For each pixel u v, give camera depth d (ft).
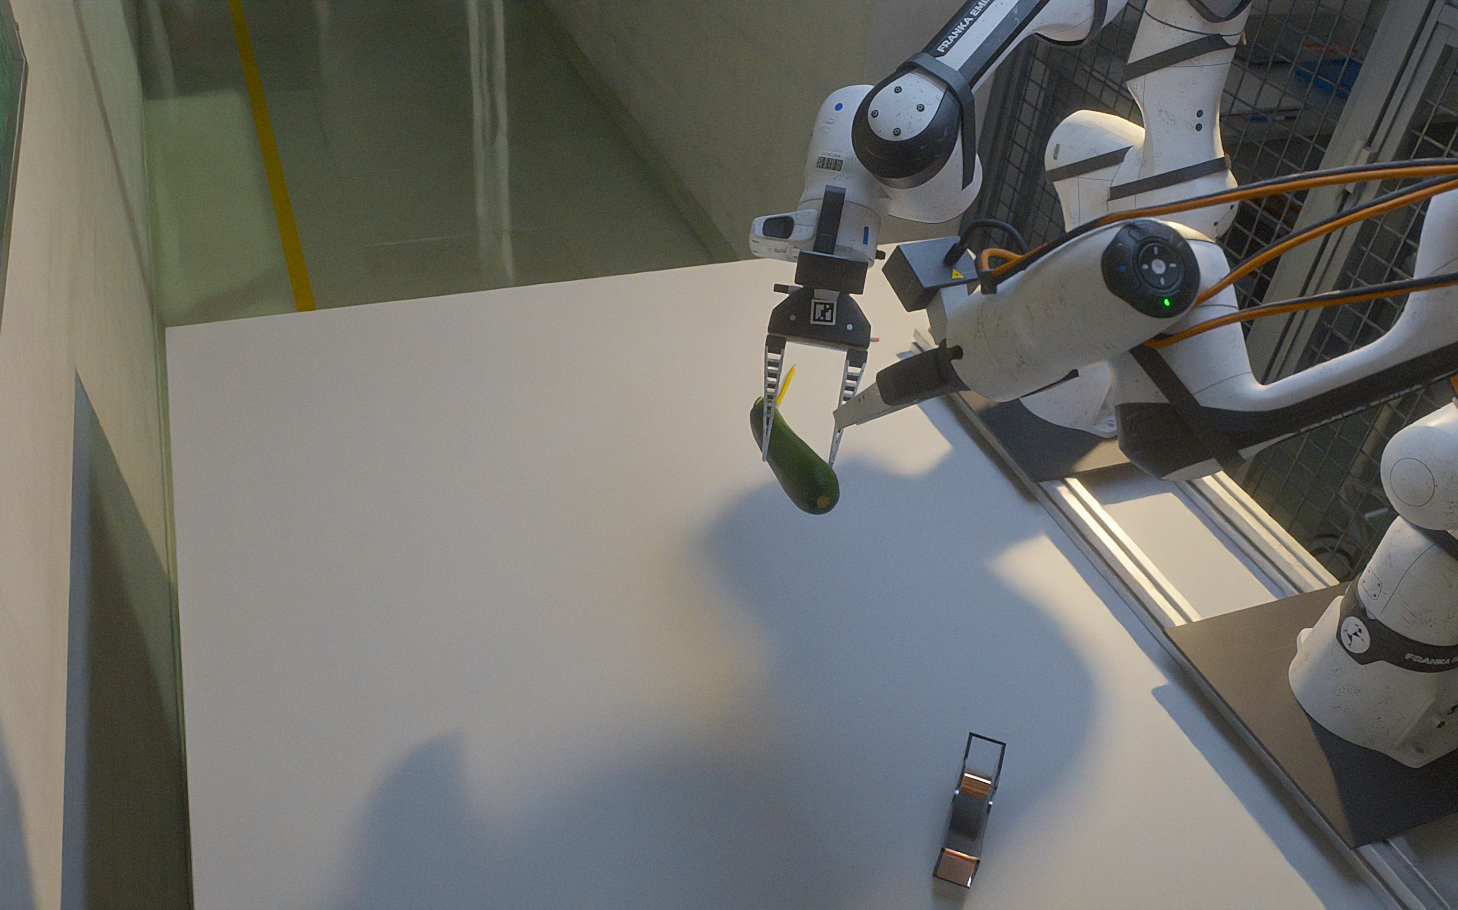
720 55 11.264
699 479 5.082
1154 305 2.556
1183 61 4.382
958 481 5.228
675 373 5.674
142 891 4.897
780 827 3.785
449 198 12.758
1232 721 4.260
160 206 12.083
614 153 13.970
